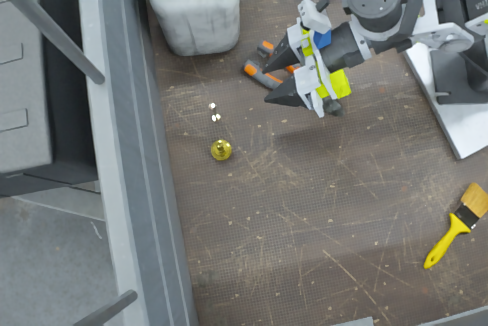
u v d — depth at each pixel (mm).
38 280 1215
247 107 727
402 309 686
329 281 691
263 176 712
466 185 715
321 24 507
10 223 1235
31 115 520
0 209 1240
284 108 727
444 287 692
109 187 388
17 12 539
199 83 731
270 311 684
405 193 711
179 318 525
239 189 709
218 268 692
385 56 742
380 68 739
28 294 1209
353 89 733
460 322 656
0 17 538
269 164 715
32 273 1217
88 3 411
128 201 392
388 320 684
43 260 1223
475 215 694
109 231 383
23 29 535
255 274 691
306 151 718
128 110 462
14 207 1242
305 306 686
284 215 704
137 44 589
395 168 717
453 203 710
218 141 642
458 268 696
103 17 414
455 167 718
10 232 1232
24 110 518
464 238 703
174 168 712
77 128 636
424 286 692
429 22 476
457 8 480
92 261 1225
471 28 478
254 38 743
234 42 708
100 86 400
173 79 731
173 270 553
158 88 732
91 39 406
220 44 691
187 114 724
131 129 461
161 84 730
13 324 1195
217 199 706
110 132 395
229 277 690
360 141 722
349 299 688
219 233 699
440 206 709
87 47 405
